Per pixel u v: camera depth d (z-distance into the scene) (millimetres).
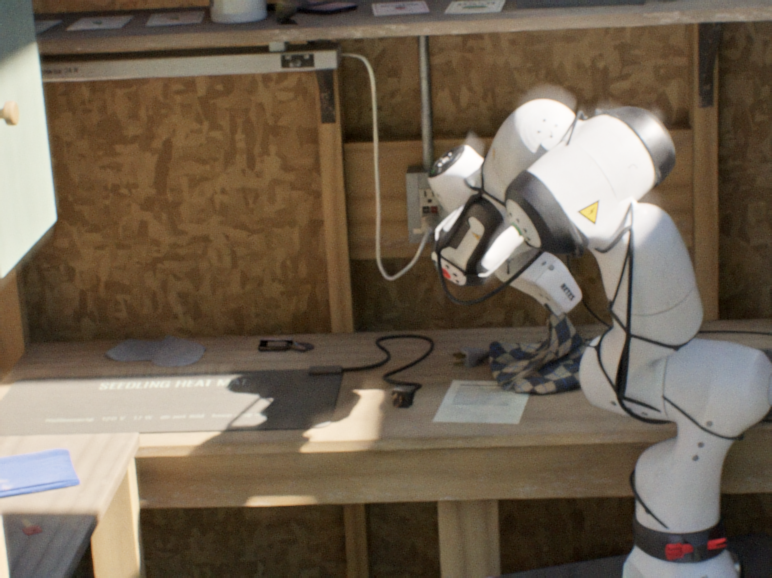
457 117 3054
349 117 3065
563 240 2151
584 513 3247
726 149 3042
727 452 2597
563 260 3115
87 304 3189
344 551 3297
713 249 3002
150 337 3200
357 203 3040
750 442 2591
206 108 3075
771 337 2935
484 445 2595
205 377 2887
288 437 2625
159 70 2724
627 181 2159
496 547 2703
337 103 2968
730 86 3011
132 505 2560
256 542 3302
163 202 3127
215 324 3185
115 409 2767
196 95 3069
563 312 2787
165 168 3109
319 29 2643
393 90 3047
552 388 2734
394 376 2853
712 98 2927
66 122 3096
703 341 2336
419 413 2690
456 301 2378
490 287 3136
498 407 2695
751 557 2610
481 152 3002
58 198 3136
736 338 2940
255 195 3114
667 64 3007
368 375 2864
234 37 2654
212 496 2665
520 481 2629
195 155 3099
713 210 2983
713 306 3030
